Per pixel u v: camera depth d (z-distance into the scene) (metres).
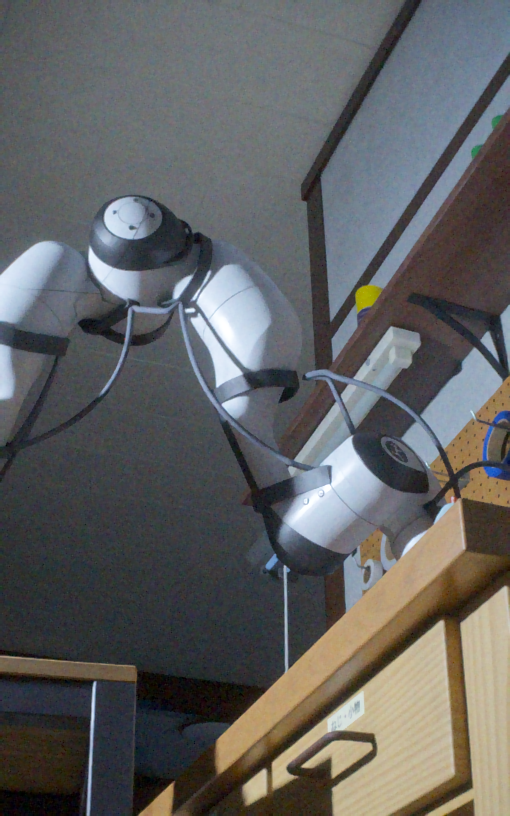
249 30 2.864
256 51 2.926
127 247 1.344
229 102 3.083
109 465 4.669
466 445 2.110
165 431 4.465
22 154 3.237
